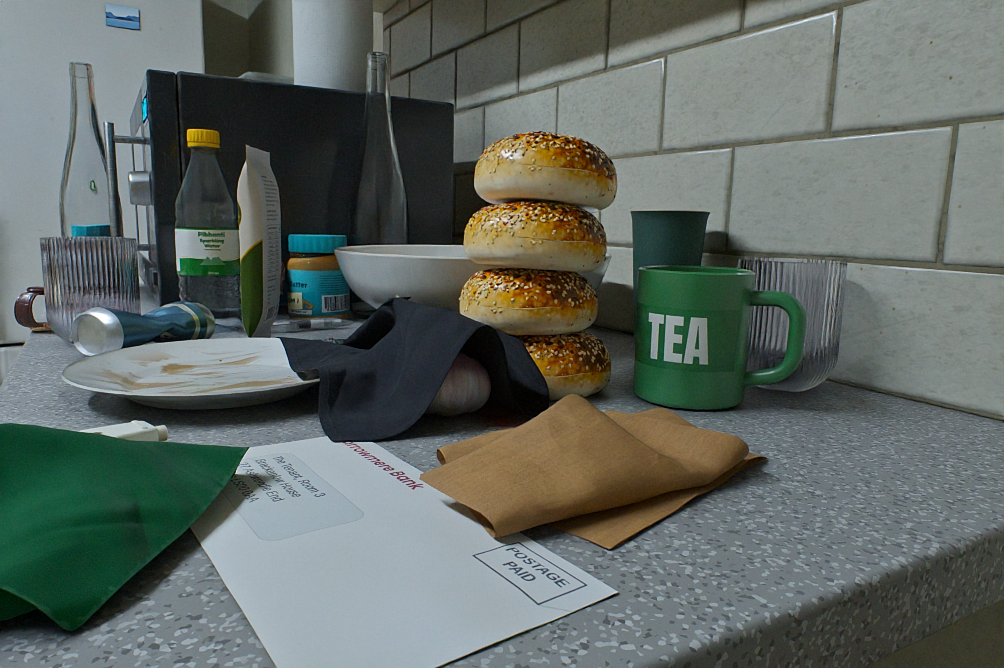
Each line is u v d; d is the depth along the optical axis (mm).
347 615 221
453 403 432
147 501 267
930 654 531
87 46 1820
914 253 520
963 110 484
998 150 467
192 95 805
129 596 232
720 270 528
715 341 469
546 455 315
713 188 685
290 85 858
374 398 474
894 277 534
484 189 495
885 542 285
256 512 296
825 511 315
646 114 762
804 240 600
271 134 855
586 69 848
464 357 447
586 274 651
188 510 275
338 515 294
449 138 973
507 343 466
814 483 349
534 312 480
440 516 296
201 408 451
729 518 305
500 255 477
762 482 349
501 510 276
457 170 1167
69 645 205
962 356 495
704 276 462
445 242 994
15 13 1736
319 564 253
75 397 478
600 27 820
